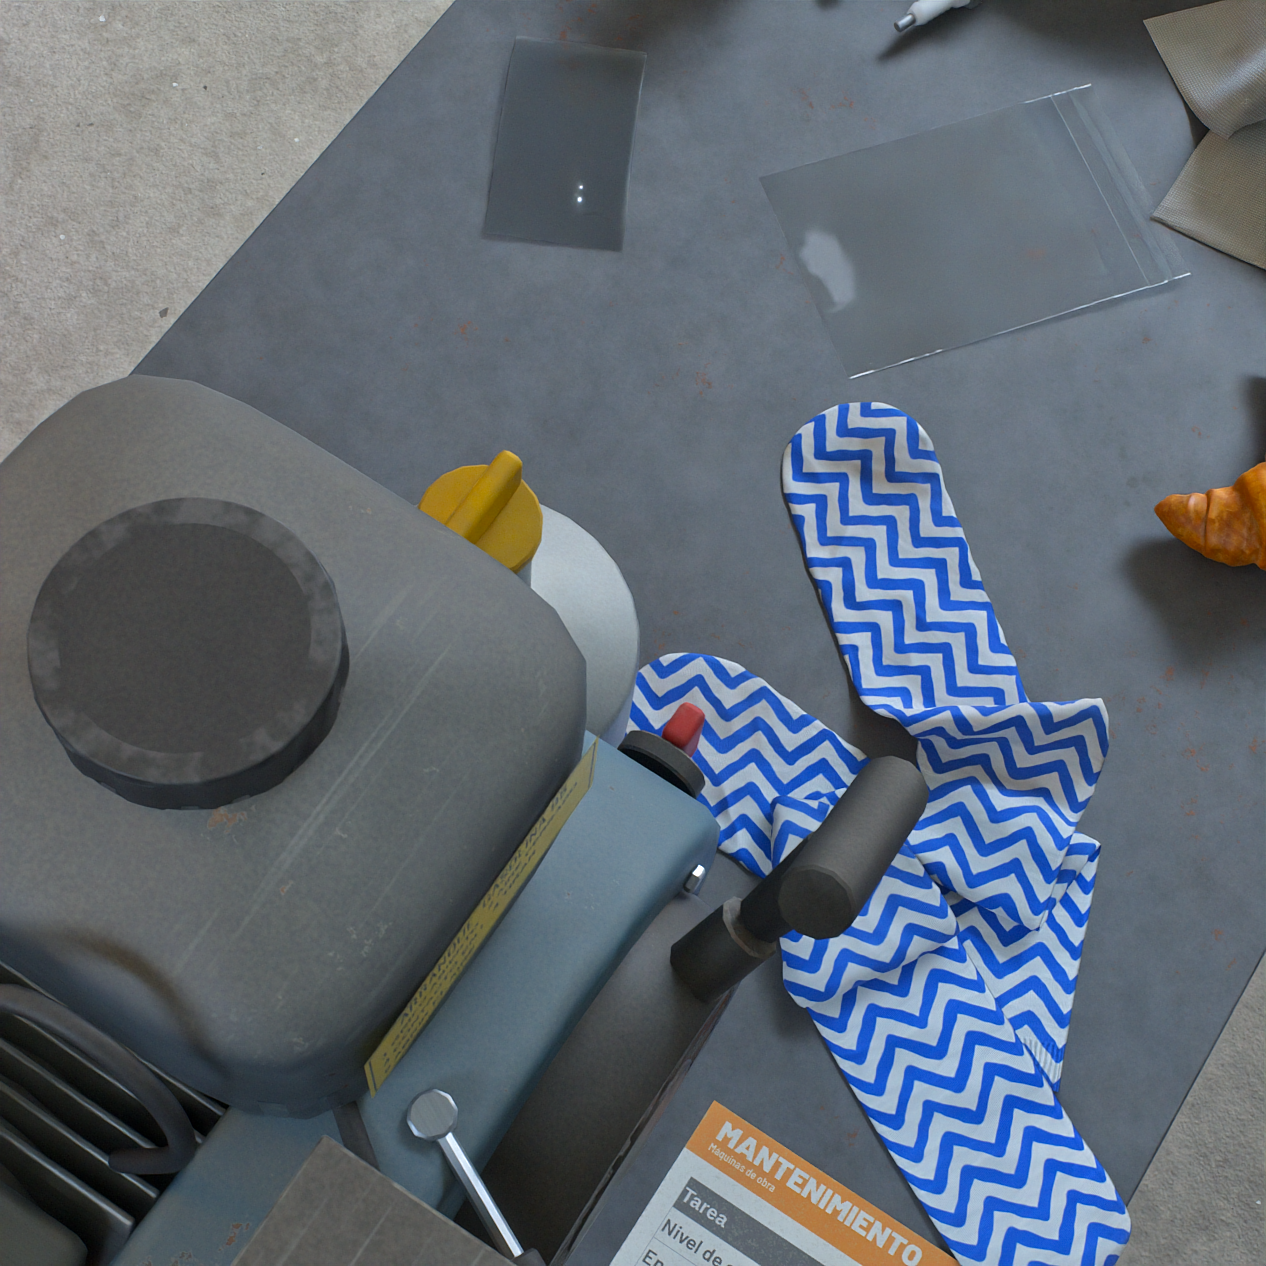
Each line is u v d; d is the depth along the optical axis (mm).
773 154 1139
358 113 1130
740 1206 933
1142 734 1030
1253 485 1038
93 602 521
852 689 1028
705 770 1005
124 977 522
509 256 1104
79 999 557
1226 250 1136
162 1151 549
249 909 522
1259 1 1187
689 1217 930
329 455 583
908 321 1107
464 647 552
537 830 572
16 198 1812
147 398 574
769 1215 932
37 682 512
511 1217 630
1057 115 1161
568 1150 628
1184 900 1000
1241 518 1041
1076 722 1002
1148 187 1148
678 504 1058
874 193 1134
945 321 1108
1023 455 1082
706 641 1032
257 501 563
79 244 1800
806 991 960
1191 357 1111
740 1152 941
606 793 668
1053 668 1040
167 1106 513
